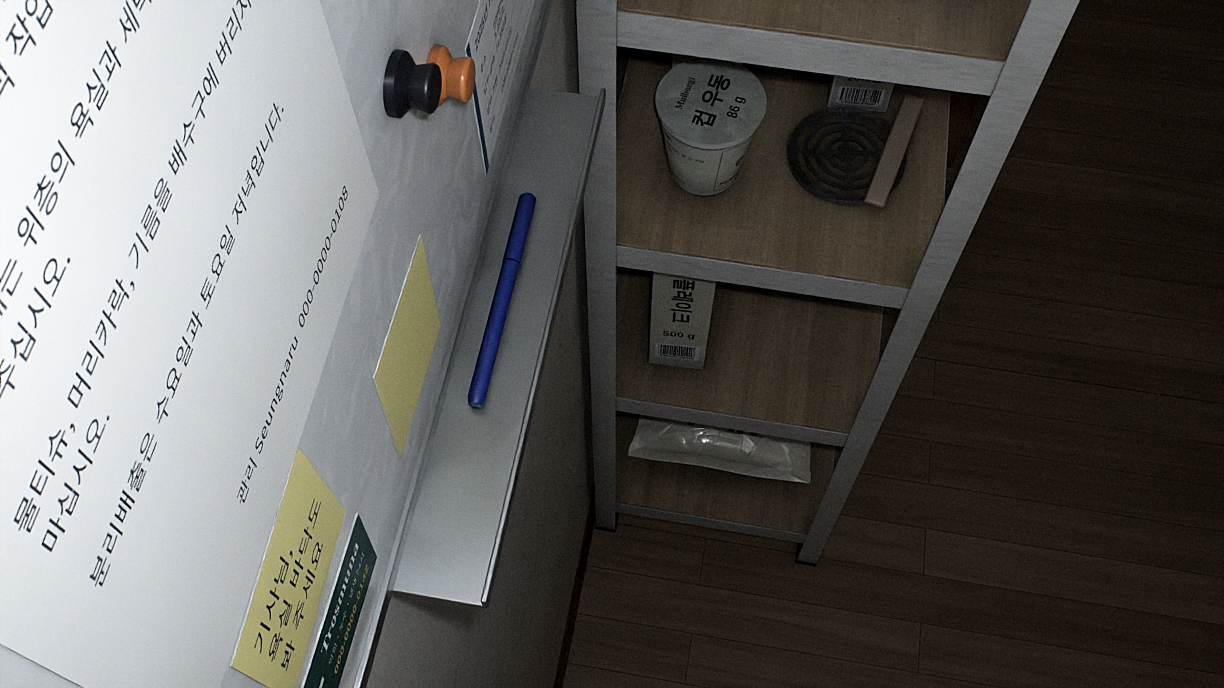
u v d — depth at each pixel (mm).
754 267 1135
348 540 496
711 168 1115
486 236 667
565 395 1266
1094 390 1961
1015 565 1819
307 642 461
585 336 1370
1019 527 1848
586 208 1095
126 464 292
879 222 1155
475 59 586
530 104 721
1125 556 1826
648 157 1193
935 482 1884
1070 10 794
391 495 558
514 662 1187
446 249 591
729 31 869
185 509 330
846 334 1474
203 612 354
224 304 335
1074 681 1736
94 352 269
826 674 1741
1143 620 1778
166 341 303
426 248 551
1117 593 1798
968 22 864
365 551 524
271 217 359
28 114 231
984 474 1890
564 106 720
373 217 463
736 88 1100
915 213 1160
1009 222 2120
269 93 344
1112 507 1864
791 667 1746
